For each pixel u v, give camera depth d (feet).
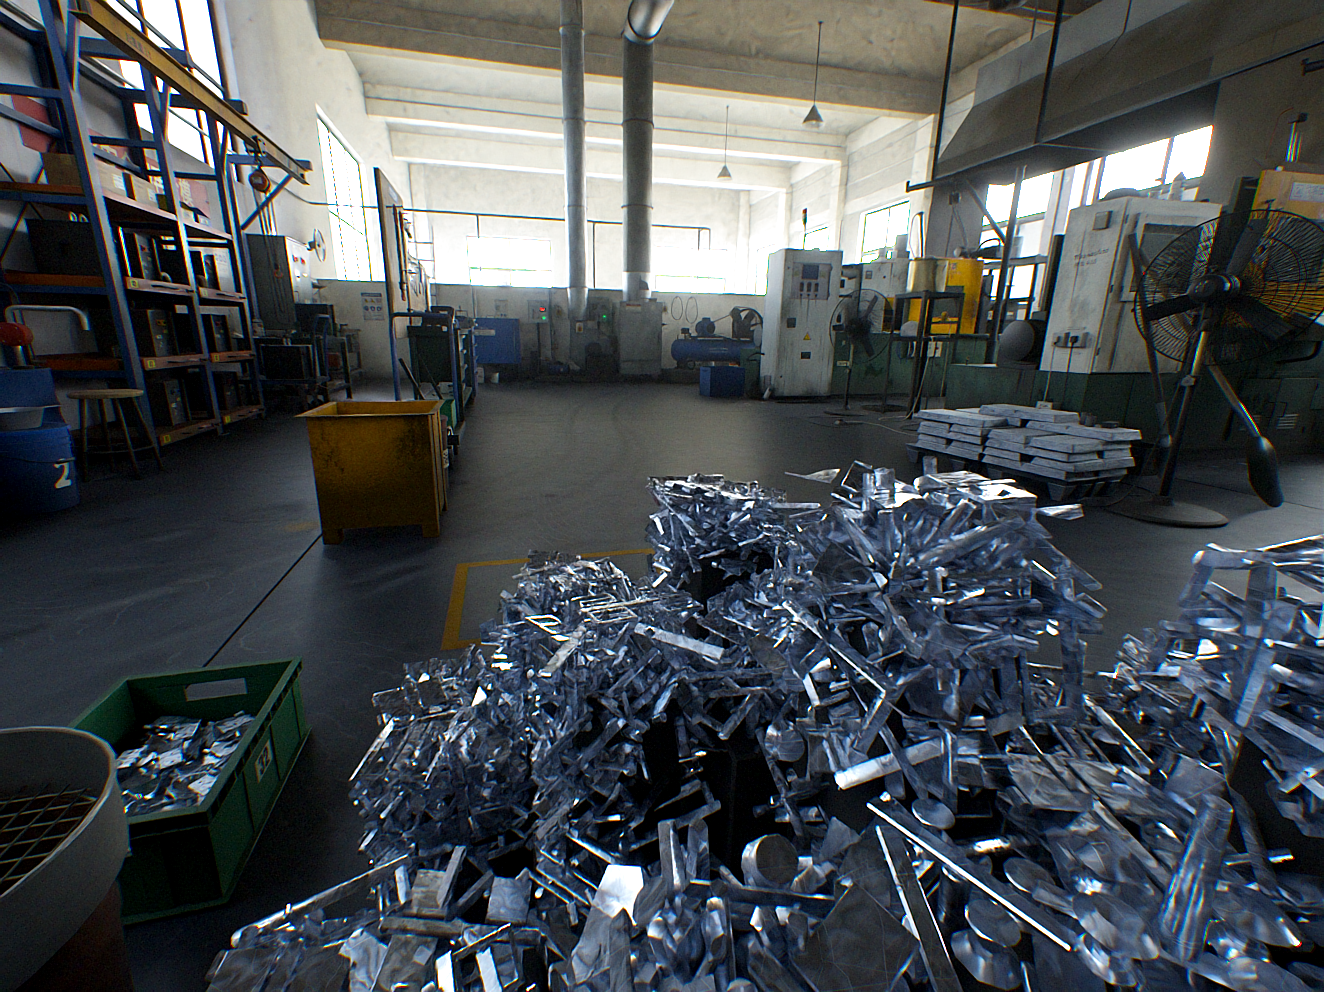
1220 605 1.049
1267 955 0.811
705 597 2.268
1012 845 1.258
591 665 1.707
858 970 0.730
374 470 7.273
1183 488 10.727
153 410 13.113
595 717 1.662
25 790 2.180
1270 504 9.538
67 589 6.032
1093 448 9.521
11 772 2.155
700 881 0.821
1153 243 11.285
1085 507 9.437
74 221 11.025
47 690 4.376
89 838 1.753
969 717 1.074
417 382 15.960
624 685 1.607
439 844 2.145
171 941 2.611
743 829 1.723
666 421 18.031
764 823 1.738
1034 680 1.889
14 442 8.070
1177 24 18.795
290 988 1.182
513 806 2.221
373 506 7.379
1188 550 7.584
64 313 12.439
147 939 2.620
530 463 12.024
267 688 3.787
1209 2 18.079
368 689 4.414
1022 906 0.888
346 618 5.488
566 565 3.154
